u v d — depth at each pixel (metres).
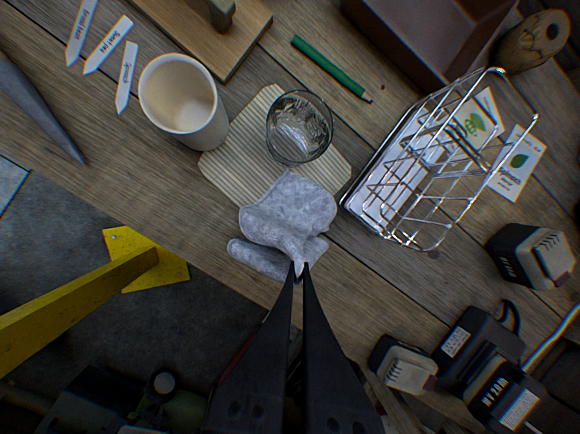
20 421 1.072
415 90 0.338
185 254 0.325
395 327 0.401
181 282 1.182
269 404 0.076
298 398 0.788
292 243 0.178
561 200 0.412
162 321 1.200
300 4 0.296
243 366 0.089
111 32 0.268
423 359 0.371
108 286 0.751
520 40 0.302
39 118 0.250
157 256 1.127
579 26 0.345
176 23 0.266
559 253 0.333
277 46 0.300
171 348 1.232
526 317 0.445
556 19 0.291
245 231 0.235
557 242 0.329
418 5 0.317
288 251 0.176
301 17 0.298
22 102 0.244
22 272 1.061
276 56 0.301
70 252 1.078
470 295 0.415
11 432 1.027
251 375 0.085
